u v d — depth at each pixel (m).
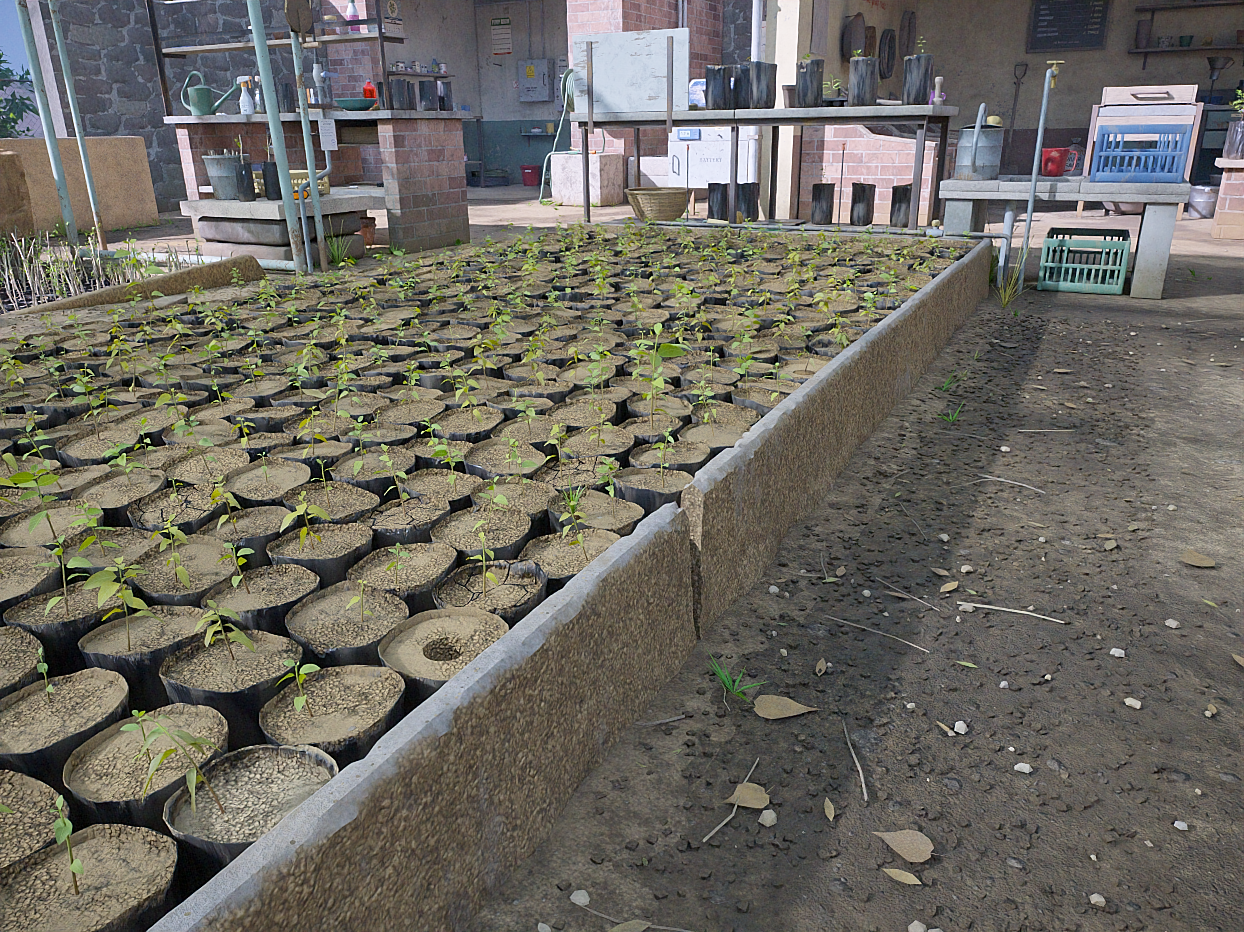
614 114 4.516
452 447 1.554
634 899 0.860
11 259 4.883
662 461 1.429
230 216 4.772
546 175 11.589
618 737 1.072
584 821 0.948
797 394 1.622
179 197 8.591
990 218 6.891
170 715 0.835
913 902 0.857
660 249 3.894
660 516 1.145
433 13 10.904
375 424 1.617
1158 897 0.858
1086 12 8.580
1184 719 1.112
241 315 2.602
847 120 4.049
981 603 1.389
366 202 5.130
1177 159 3.547
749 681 1.195
